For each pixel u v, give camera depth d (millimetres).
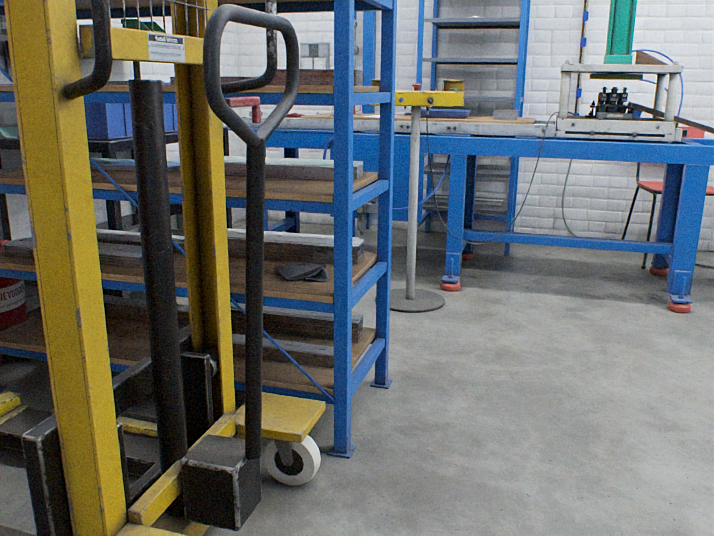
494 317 2962
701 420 2047
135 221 3576
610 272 3701
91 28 974
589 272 3697
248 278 1221
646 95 4063
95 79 890
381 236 2127
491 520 1570
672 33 3931
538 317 2966
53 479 1137
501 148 3163
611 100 3197
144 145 1194
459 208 3301
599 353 2568
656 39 3965
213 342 1602
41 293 1059
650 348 2620
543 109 4258
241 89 1406
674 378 2347
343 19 1527
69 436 1125
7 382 2265
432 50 4318
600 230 4356
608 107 3209
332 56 4559
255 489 1399
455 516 1584
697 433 1969
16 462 1784
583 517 1581
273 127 1196
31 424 1810
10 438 1766
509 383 2303
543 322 2903
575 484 1714
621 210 4288
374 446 1893
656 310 3071
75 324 1055
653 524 1553
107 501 1155
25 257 2089
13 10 935
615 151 3021
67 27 959
